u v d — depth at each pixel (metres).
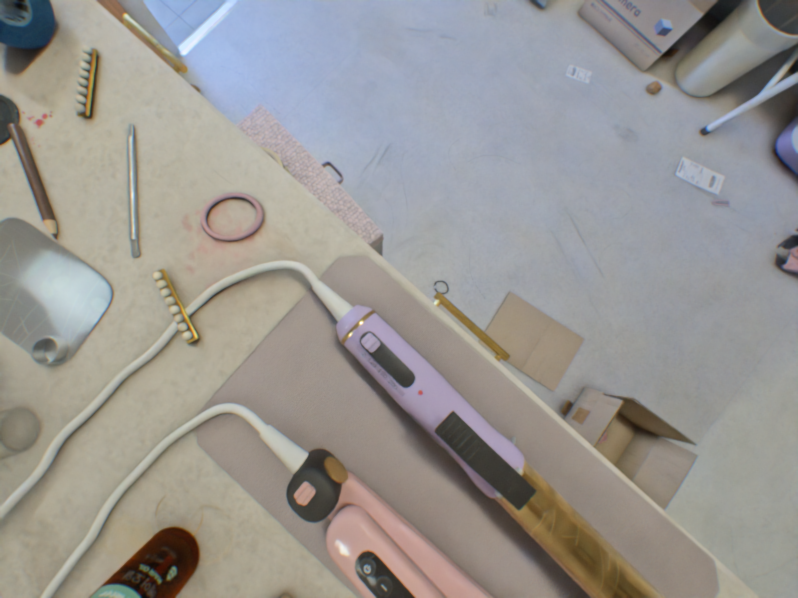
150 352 0.218
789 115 1.035
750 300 0.974
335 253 0.232
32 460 0.217
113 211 0.234
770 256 0.988
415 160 1.014
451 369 0.221
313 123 1.026
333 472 0.189
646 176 1.012
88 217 0.234
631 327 0.964
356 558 0.167
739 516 0.911
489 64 1.048
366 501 0.198
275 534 0.213
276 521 0.214
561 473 0.215
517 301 0.967
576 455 0.216
